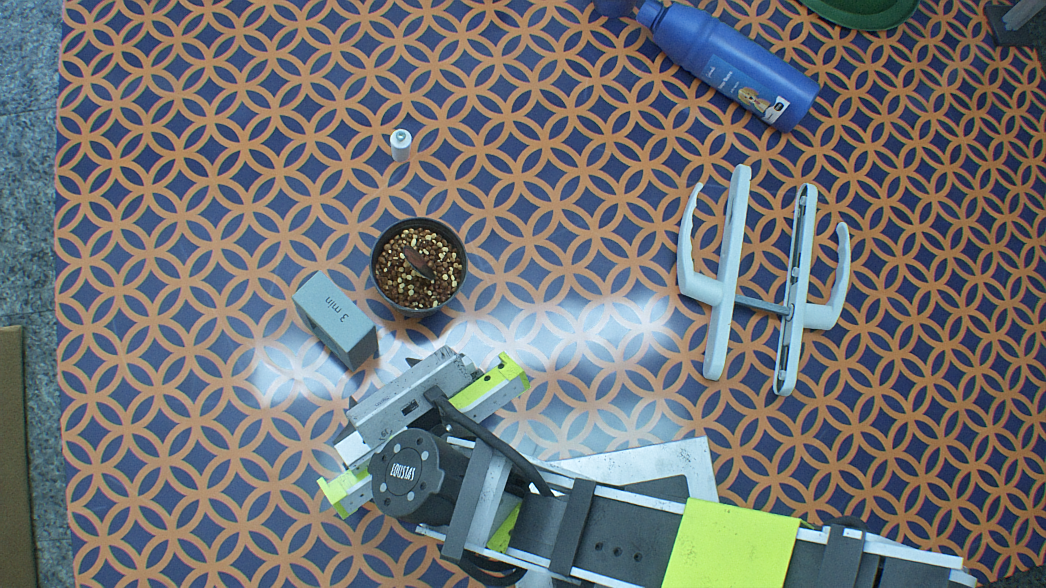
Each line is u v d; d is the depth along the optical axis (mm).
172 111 894
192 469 805
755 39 1009
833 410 902
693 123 967
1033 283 977
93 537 774
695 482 855
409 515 572
